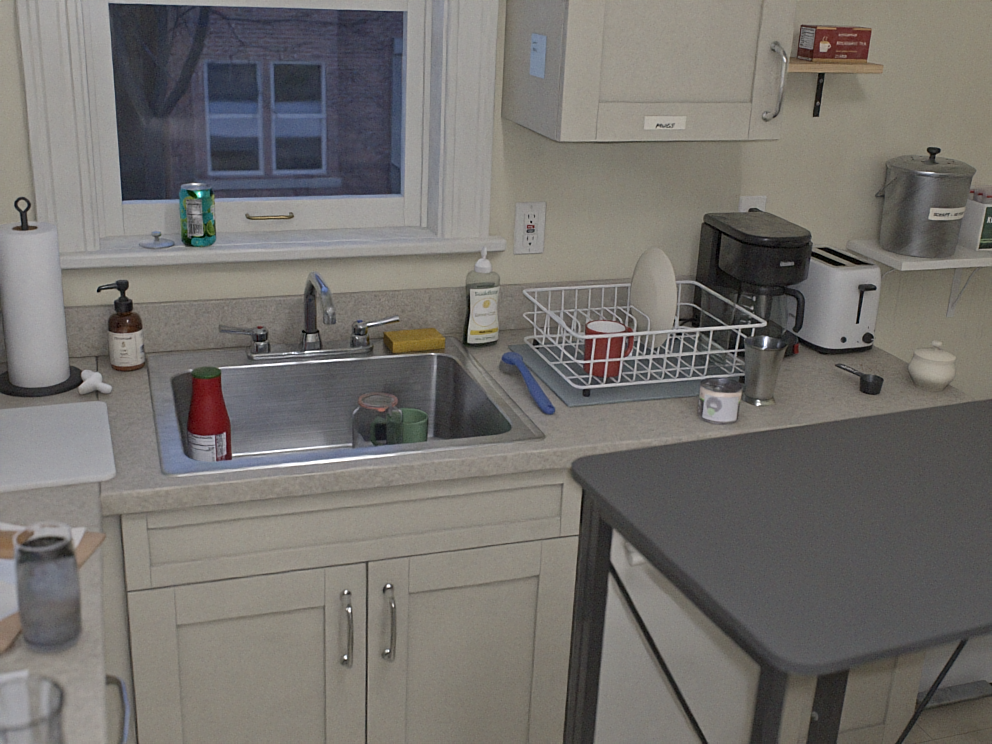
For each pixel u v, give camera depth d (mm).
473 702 2064
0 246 1952
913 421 1690
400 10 2302
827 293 2385
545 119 2102
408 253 2328
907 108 2645
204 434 2096
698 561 1269
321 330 2349
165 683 1841
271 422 2247
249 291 2295
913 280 2820
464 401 2244
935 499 1444
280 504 1799
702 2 2052
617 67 2043
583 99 2034
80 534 1526
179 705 1863
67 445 1807
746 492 1439
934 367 2213
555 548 1997
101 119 2192
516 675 2074
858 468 1523
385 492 1852
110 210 2254
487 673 2052
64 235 2129
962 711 2772
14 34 2004
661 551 1289
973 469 1536
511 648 2050
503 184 2390
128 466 1768
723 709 2265
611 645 2118
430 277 2409
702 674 2215
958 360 2954
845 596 1212
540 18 2090
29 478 1692
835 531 1350
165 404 2002
